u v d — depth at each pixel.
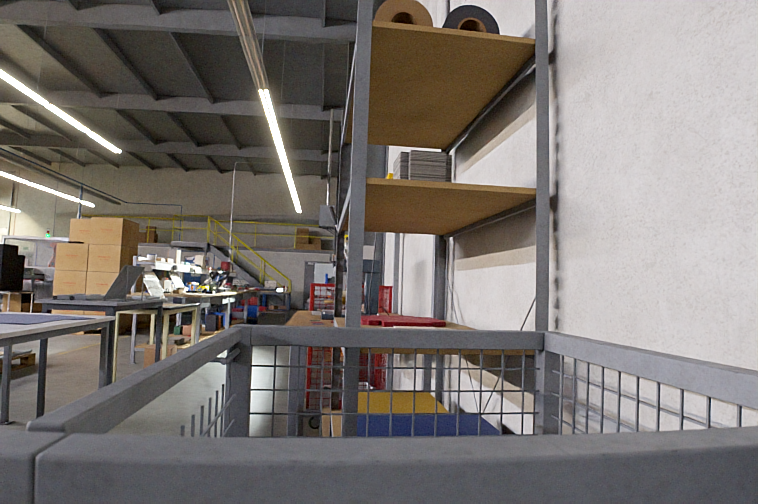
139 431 3.262
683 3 0.767
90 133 9.460
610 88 0.982
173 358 0.544
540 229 1.174
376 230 2.068
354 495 0.241
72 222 9.027
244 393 0.963
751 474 0.270
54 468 0.223
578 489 0.256
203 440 0.262
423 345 1.016
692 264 0.739
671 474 0.263
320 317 2.754
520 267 1.415
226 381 0.917
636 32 0.896
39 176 22.632
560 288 1.169
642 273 0.862
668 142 0.804
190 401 4.173
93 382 4.693
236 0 4.828
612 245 0.960
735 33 0.660
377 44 1.250
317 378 5.481
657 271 0.822
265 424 3.598
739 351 0.641
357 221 1.118
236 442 0.262
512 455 0.256
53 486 0.222
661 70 0.824
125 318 9.040
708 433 0.297
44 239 12.366
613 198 0.962
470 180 1.944
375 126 1.908
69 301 3.394
